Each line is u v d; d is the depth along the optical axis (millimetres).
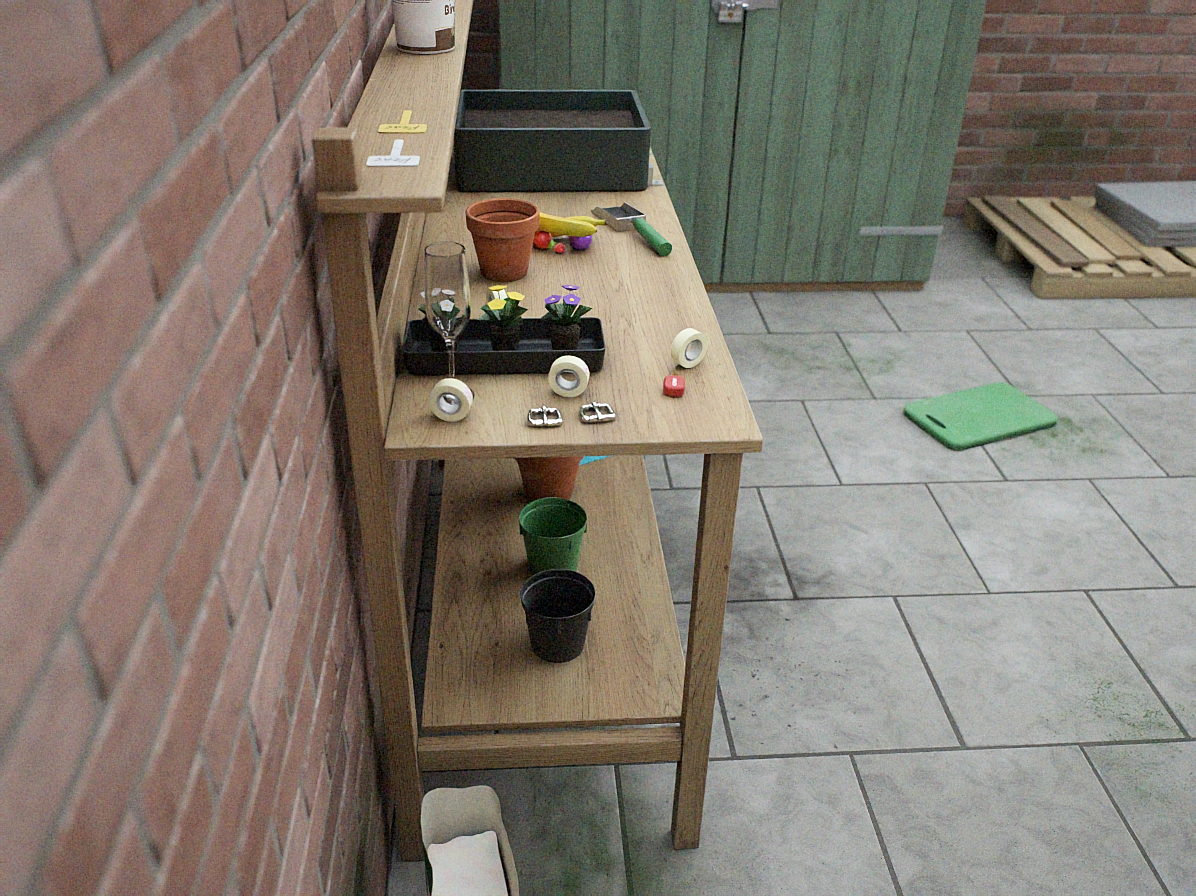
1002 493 2820
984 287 3971
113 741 626
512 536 2149
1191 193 4267
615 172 2185
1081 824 1926
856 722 2128
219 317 867
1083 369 3429
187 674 762
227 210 907
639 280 1823
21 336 526
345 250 1233
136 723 664
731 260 3803
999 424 3069
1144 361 3485
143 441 683
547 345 1603
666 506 2745
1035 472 2911
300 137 1224
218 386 858
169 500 732
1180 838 1906
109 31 641
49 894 539
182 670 760
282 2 1127
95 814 597
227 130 902
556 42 3362
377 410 1350
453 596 1990
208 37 856
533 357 1513
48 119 555
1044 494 2820
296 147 1191
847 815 1935
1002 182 4548
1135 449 3019
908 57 3461
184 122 788
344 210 1189
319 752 1238
